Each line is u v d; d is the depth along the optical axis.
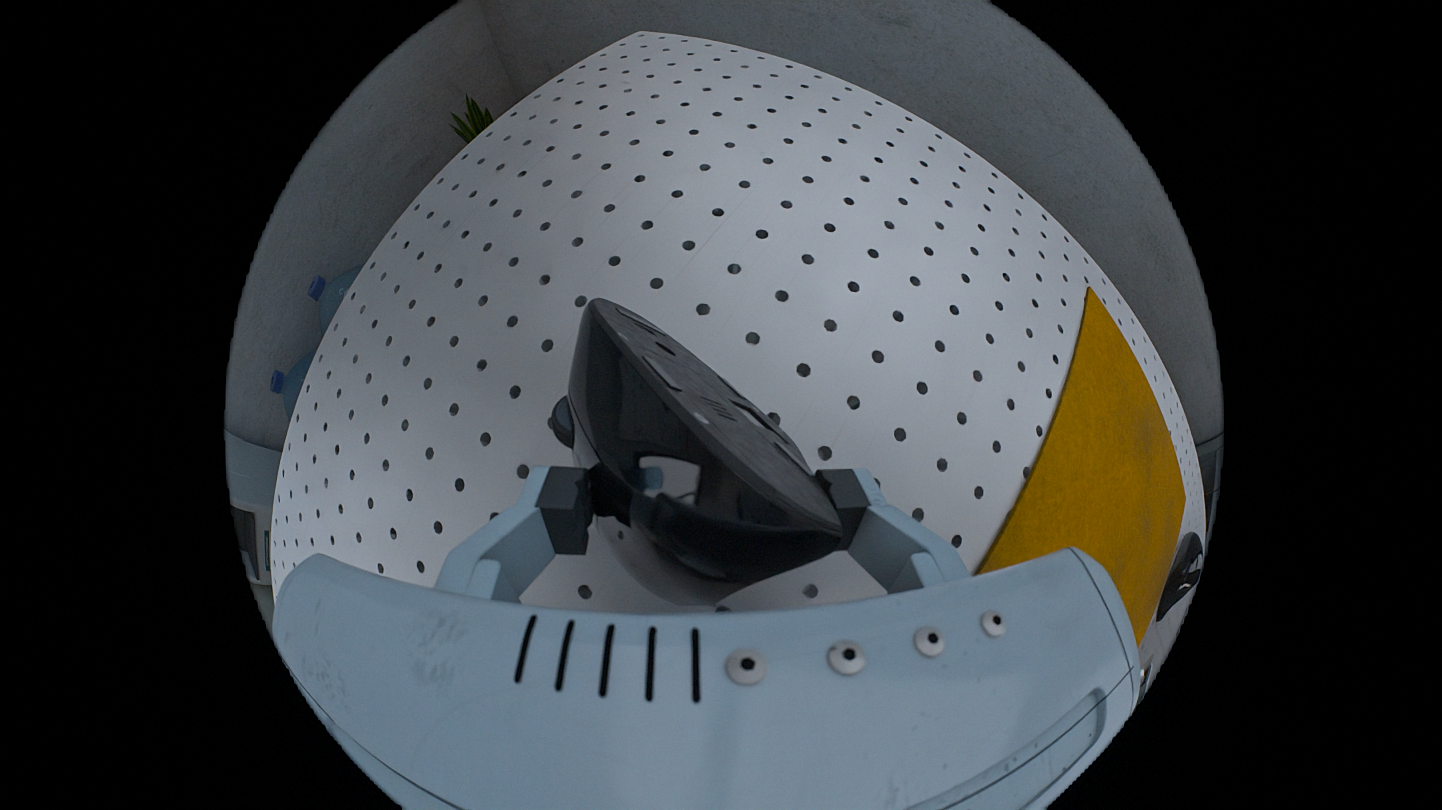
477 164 0.181
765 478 0.075
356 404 0.151
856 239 0.171
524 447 0.150
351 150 0.426
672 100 0.190
